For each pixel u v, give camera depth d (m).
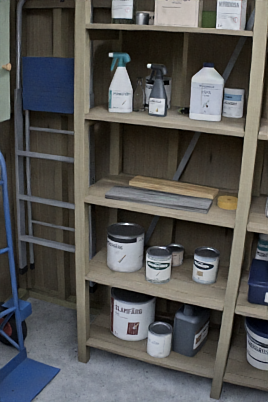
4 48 1.750
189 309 2.002
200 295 1.897
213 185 2.170
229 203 1.817
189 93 2.075
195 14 1.589
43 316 2.549
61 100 2.088
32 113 2.325
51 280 2.716
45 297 2.683
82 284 2.036
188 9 1.589
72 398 1.960
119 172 2.212
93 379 2.087
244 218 1.670
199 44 1.988
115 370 2.154
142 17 1.762
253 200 1.933
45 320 2.514
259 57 1.475
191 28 1.525
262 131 1.601
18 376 2.058
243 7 1.537
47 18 2.207
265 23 1.432
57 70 2.048
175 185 2.014
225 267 2.129
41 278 2.740
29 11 2.229
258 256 2.034
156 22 1.632
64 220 2.480
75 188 1.892
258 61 1.480
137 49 2.096
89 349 2.198
